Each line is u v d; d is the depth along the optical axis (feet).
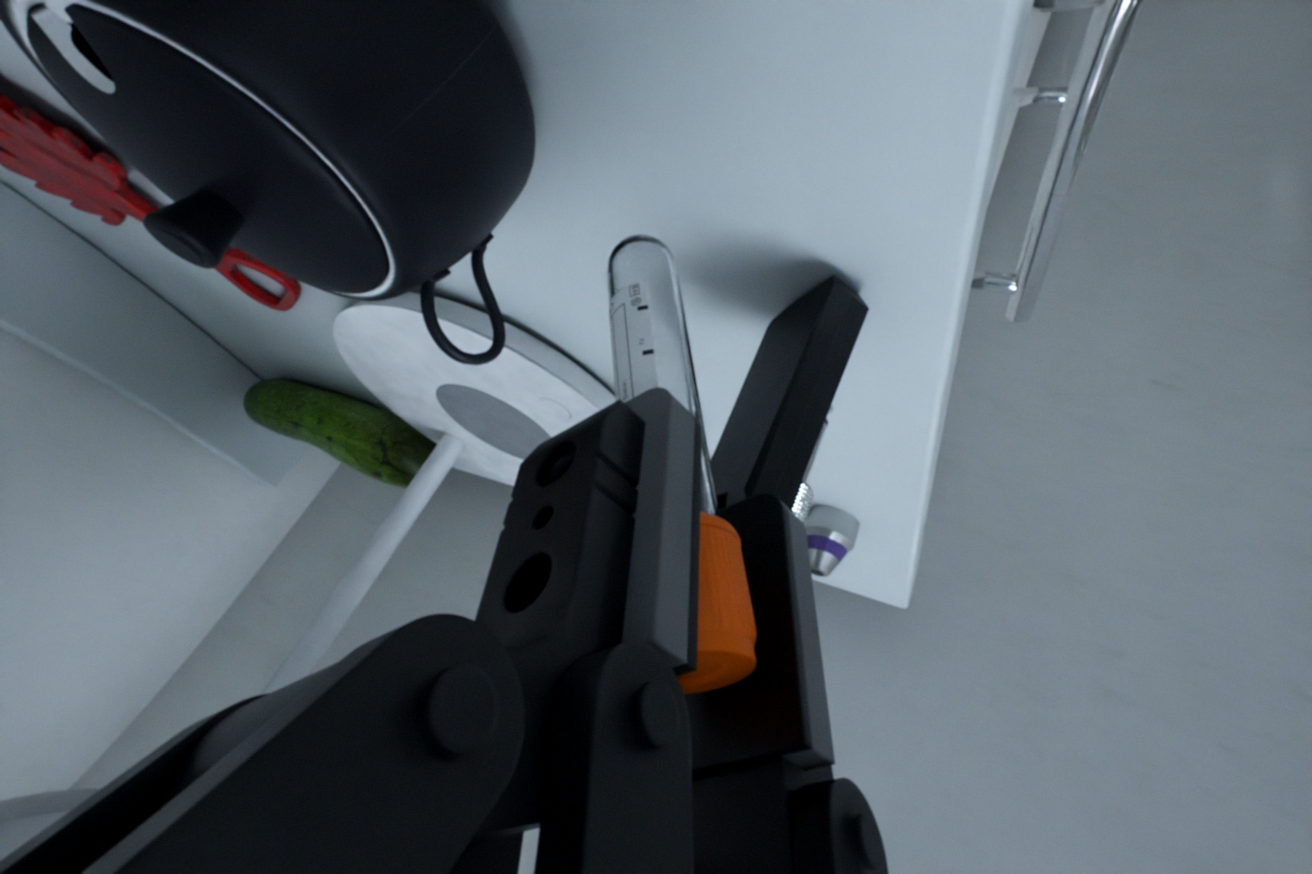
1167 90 2.246
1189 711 1.335
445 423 1.367
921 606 1.523
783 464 0.577
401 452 1.479
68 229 1.410
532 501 0.258
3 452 1.453
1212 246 1.892
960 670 1.438
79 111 0.568
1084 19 2.531
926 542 1.599
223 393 1.707
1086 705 1.364
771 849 0.246
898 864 1.288
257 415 1.626
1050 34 2.532
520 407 1.145
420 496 1.347
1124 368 1.744
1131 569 1.483
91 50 0.590
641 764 0.178
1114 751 1.320
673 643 0.215
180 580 1.779
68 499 1.547
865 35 0.497
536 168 0.740
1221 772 1.286
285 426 1.585
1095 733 1.338
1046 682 1.397
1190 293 1.826
